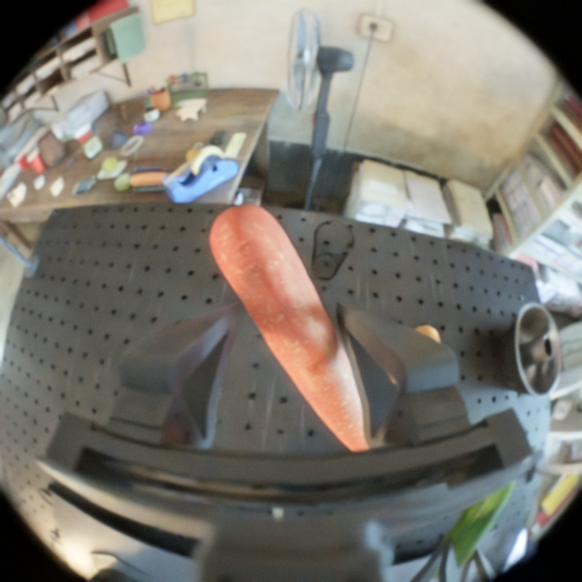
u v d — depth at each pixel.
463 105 0.827
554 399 1.180
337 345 0.131
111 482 0.057
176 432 0.069
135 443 0.056
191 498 0.067
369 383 0.108
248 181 1.425
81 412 0.373
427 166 1.258
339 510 0.345
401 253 0.547
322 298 0.496
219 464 0.054
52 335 0.424
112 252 0.512
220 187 0.699
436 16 0.444
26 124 0.871
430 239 0.570
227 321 0.125
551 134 0.583
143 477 0.058
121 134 0.755
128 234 0.532
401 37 0.617
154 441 0.057
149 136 0.812
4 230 1.425
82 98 0.823
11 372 0.367
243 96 0.939
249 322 0.471
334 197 1.665
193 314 0.470
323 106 0.817
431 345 0.080
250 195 1.382
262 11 0.596
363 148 1.263
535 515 0.750
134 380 0.069
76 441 0.051
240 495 0.066
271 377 0.436
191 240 0.531
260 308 0.128
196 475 0.051
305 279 0.133
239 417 0.407
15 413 0.328
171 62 0.826
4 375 0.358
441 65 0.679
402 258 0.542
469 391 0.434
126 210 0.559
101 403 0.387
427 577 0.098
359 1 0.495
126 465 0.054
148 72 0.858
